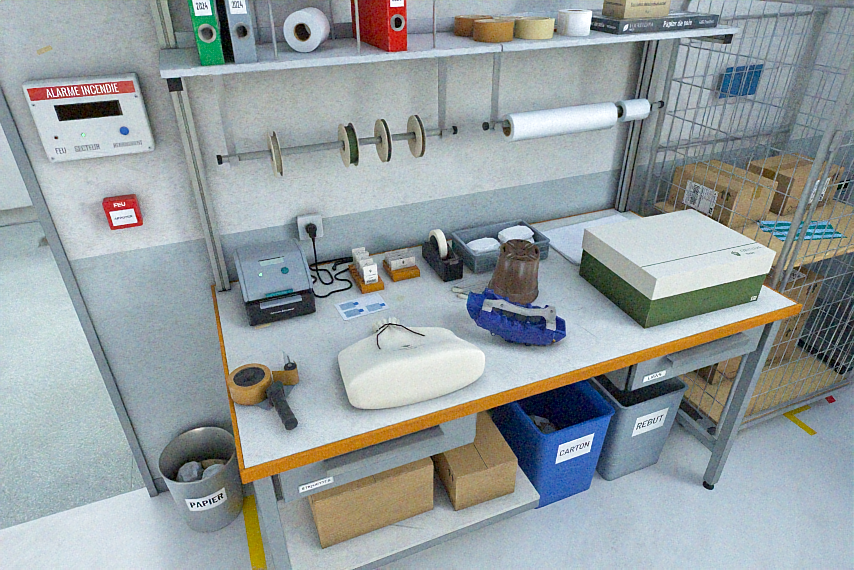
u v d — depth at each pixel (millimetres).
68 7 1382
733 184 2119
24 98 1436
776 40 2296
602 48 2006
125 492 2218
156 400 2009
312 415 1344
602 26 1650
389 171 1922
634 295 1649
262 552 1992
